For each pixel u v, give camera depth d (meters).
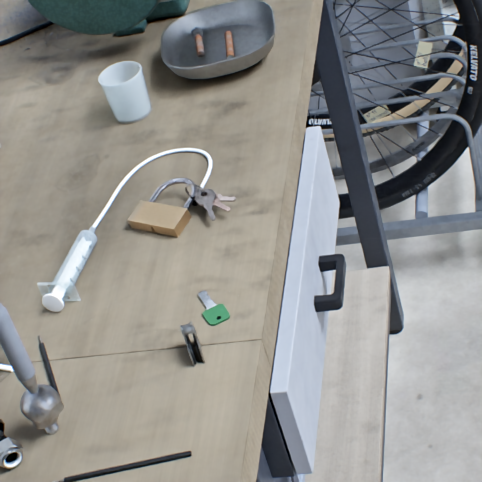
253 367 1.157
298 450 1.309
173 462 1.091
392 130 2.951
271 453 1.316
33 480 1.115
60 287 1.294
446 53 2.514
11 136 1.573
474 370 2.315
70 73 1.660
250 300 1.229
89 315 1.270
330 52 2.068
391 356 2.393
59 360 1.229
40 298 1.311
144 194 1.409
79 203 1.426
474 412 2.239
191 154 1.447
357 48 2.607
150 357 1.201
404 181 2.493
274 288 1.256
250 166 1.401
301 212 1.472
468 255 2.557
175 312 1.242
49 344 1.251
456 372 2.322
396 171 2.827
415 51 2.878
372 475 1.962
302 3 1.653
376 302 2.259
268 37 1.573
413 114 2.704
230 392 1.140
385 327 2.205
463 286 2.491
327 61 2.079
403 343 2.411
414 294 2.508
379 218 2.284
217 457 1.084
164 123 1.511
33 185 1.477
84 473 1.101
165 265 1.303
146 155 1.468
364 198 2.241
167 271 1.294
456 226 2.446
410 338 2.417
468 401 2.262
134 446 1.117
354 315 2.247
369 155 2.897
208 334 1.206
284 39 1.594
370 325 2.218
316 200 1.517
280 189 1.355
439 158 2.452
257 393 1.145
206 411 1.129
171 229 1.327
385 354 2.167
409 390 2.316
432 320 2.440
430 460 2.180
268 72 1.543
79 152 1.507
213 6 1.623
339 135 2.165
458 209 2.675
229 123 1.477
